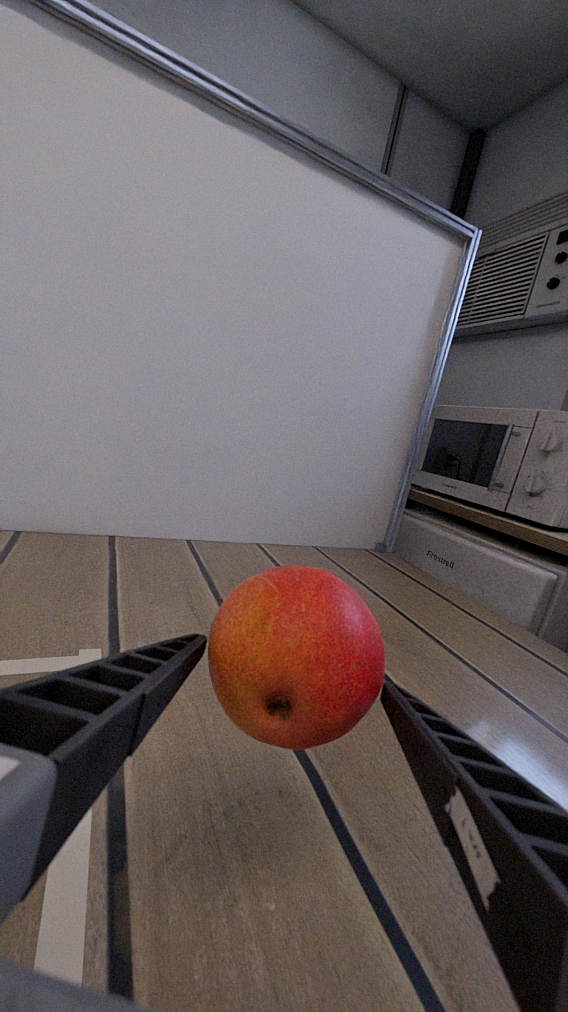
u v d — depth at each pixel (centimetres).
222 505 74.3
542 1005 5.3
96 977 16.7
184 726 30.7
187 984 17.1
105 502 65.8
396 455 87.2
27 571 49.9
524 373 143.7
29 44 47.5
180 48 123.8
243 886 21.0
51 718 7.2
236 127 58.1
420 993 18.3
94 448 62.9
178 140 55.9
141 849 21.8
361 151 154.5
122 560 58.8
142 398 63.6
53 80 49.2
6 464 58.8
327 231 67.6
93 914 18.7
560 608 79.2
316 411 76.5
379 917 20.9
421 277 77.2
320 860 23.1
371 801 27.5
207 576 59.1
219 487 73.0
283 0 130.8
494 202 161.7
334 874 22.5
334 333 73.4
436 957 19.7
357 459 83.4
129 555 61.1
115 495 66.2
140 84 52.5
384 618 56.9
